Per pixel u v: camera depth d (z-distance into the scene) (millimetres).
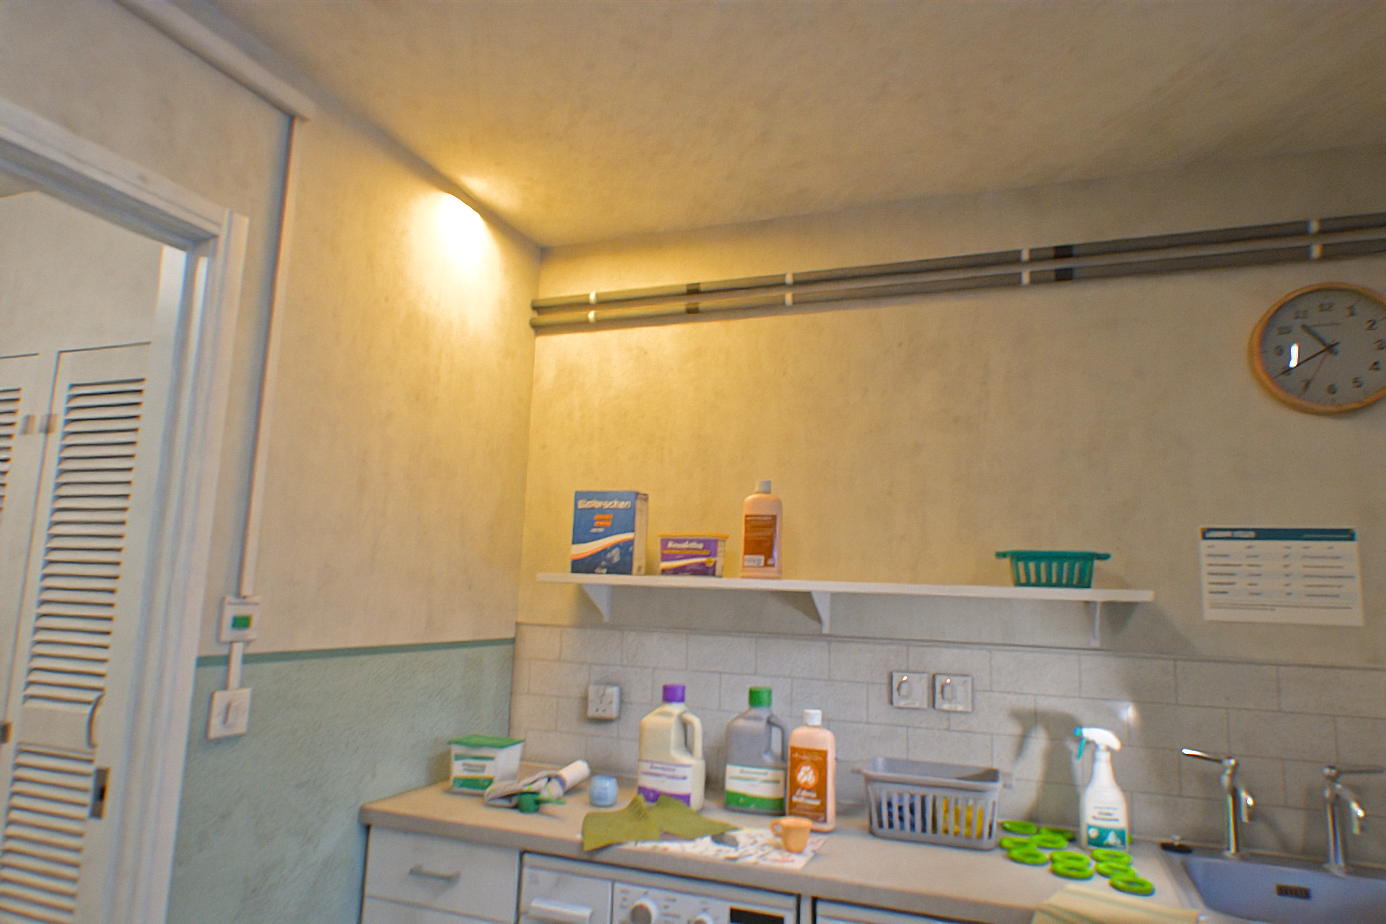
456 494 2367
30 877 2112
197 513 1609
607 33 1718
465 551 2399
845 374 2384
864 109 1952
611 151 2179
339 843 1943
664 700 2118
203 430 1629
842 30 1684
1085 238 2212
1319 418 1970
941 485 2247
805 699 2278
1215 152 2081
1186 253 2122
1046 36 1680
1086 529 2108
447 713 2311
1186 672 1979
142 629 1570
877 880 1598
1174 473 2058
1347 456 1940
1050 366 2195
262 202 1783
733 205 2456
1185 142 2041
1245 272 2069
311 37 1765
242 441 1725
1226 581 1985
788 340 2459
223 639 1665
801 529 2362
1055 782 2040
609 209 2510
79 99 1440
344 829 1958
